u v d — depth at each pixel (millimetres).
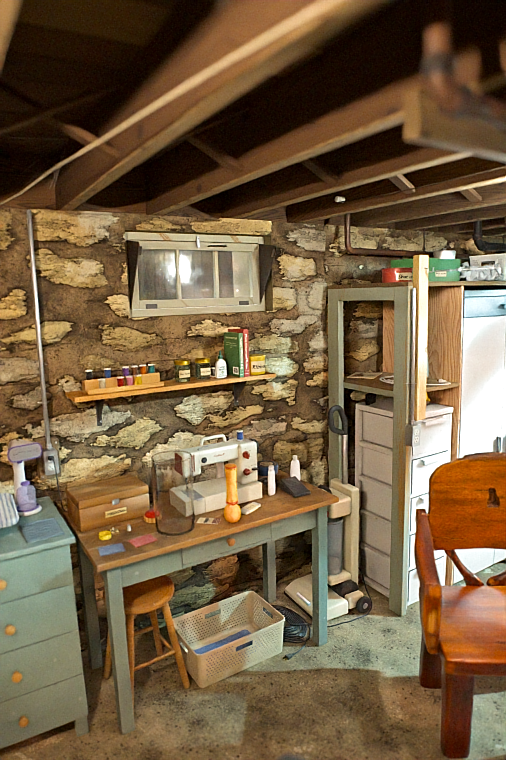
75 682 1895
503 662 1707
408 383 2465
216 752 1871
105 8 1091
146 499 2212
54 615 1827
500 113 898
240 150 1712
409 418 2508
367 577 2977
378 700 2099
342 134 1298
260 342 2771
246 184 2454
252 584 2939
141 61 1288
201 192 1978
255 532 2194
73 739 1937
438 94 835
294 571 3098
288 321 2842
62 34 1191
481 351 2754
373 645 2445
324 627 2453
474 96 845
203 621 2499
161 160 2269
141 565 1936
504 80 950
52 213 2161
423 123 993
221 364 2473
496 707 2025
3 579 1723
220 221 2556
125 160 1461
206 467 2692
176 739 1934
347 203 2483
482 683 2161
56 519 1975
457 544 2125
